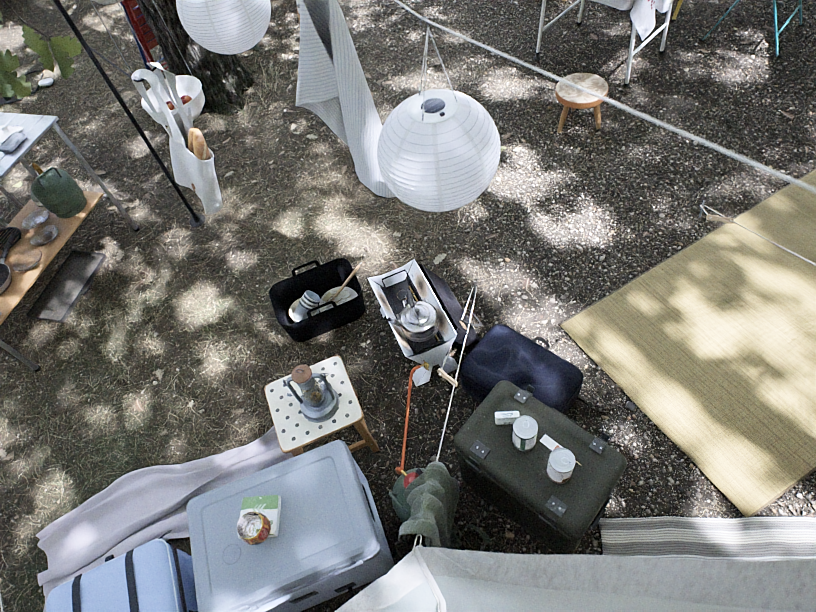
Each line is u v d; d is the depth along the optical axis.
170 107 2.559
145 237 3.194
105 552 2.152
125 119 3.940
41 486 2.374
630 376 2.271
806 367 2.186
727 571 0.821
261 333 2.674
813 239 2.525
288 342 2.627
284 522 1.711
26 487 2.385
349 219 3.044
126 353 2.727
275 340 2.638
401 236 2.917
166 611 1.625
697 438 2.089
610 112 3.246
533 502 1.655
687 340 2.327
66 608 1.665
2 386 2.723
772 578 0.765
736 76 3.268
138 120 3.919
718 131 3.029
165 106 2.154
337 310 2.495
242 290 2.857
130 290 2.972
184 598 1.713
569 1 4.016
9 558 2.215
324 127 3.547
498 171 3.087
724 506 1.952
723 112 3.109
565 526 1.604
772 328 2.303
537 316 2.511
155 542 1.753
